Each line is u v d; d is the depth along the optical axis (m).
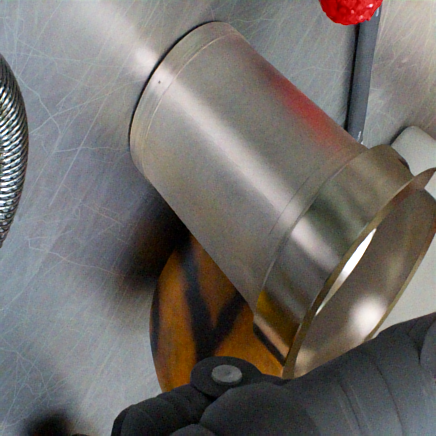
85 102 0.303
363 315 0.342
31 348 0.361
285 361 0.285
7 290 0.327
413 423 0.140
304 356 0.332
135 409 0.171
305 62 0.402
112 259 0.370
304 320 0.276
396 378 0.141
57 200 0.321
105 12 0.286
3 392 0.363
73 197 0.327
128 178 0.347
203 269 0.363
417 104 0.531
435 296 0.493
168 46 0.320
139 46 0.308
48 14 0.268
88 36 0.286
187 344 0.361
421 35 0.481
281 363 0.300
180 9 0.314
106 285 0.378
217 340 0.354
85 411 0.426
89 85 0.300
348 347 0.338
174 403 0.172
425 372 0.143
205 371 0.180
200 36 0.323
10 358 0.353
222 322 0.354
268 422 0.130
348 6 0.350
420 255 0.334
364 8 0.352
